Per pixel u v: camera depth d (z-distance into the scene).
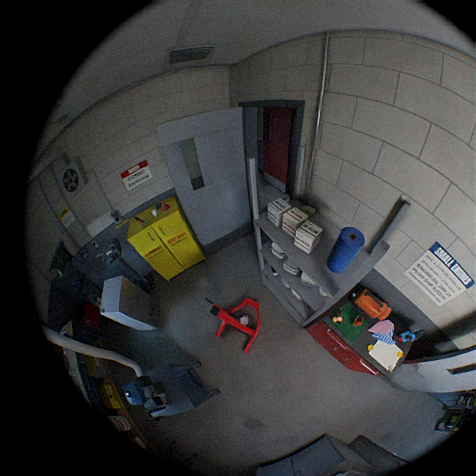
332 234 1.084
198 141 1.245
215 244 2.323
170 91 0.836
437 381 0.359
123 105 0.523
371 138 0.625
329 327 0.944
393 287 0.906
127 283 1.072
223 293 1.944
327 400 0.972
